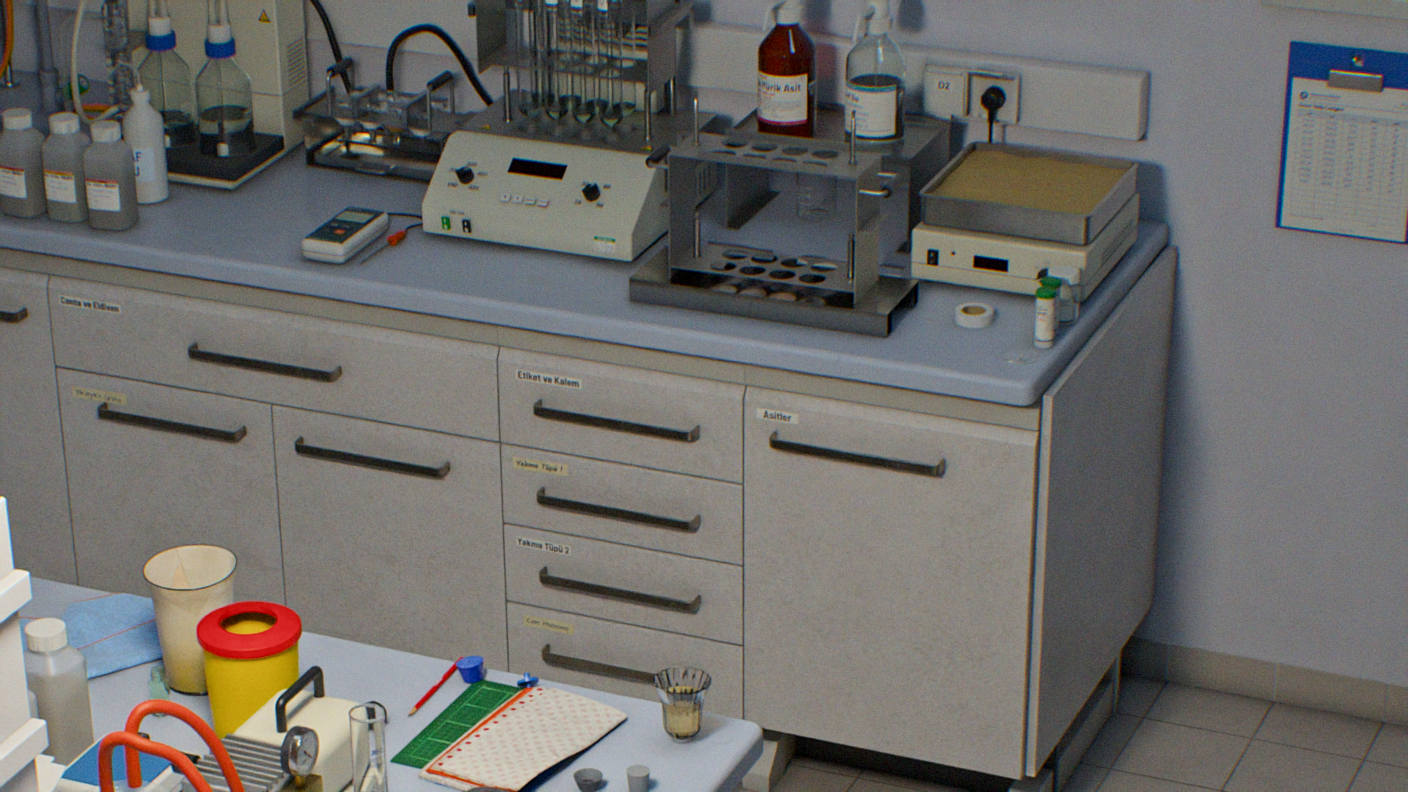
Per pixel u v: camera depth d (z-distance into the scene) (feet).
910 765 19.922
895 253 19.243
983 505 18.176
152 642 15.427
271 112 20.822
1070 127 19.348
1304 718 20.411
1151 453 19.911
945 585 18.501
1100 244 18.534
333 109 20.756
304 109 20.780
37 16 22.337
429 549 19.924
